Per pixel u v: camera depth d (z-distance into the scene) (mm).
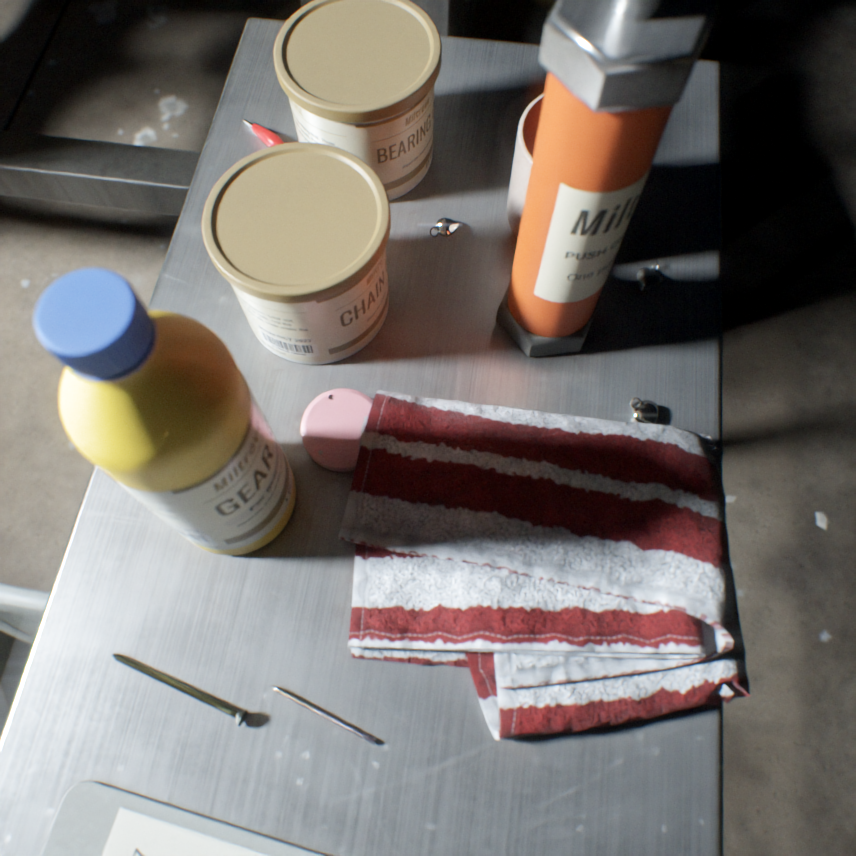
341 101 435
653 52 261
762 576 1276
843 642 1231
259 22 587
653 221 503
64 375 286
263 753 380
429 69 440
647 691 373
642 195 511
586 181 320
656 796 368
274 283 386
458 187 518
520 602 378
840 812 1135
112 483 439
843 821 1130
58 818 367
